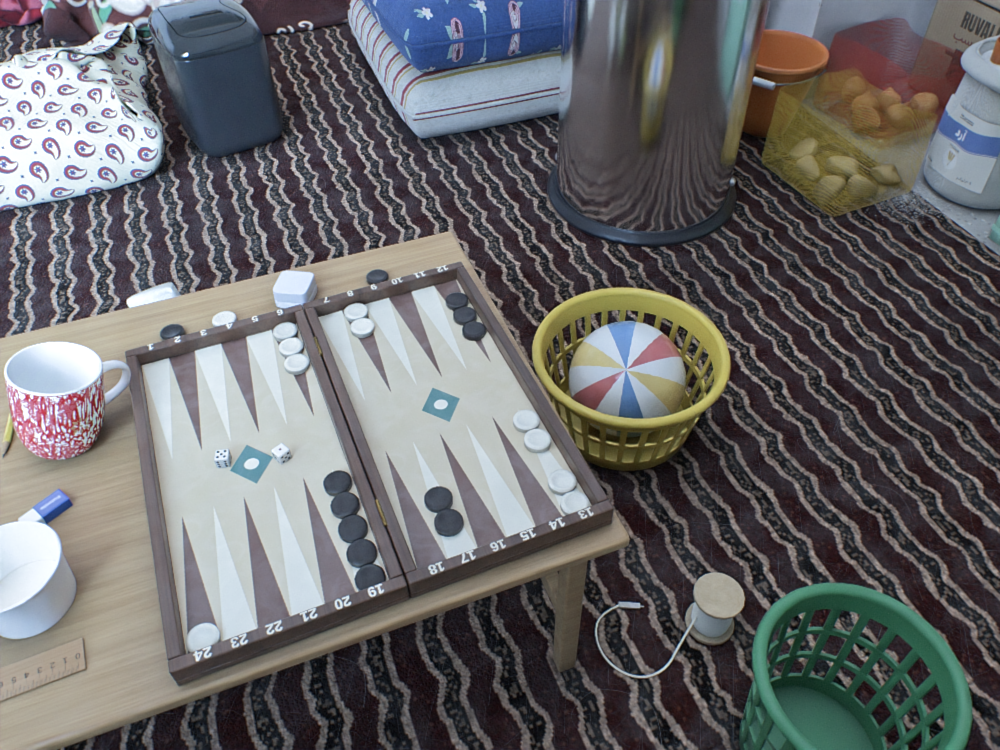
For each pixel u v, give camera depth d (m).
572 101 1.468
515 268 1.519
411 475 0.806
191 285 1.496
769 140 1.704
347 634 0.699
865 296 1.452
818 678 0.942
